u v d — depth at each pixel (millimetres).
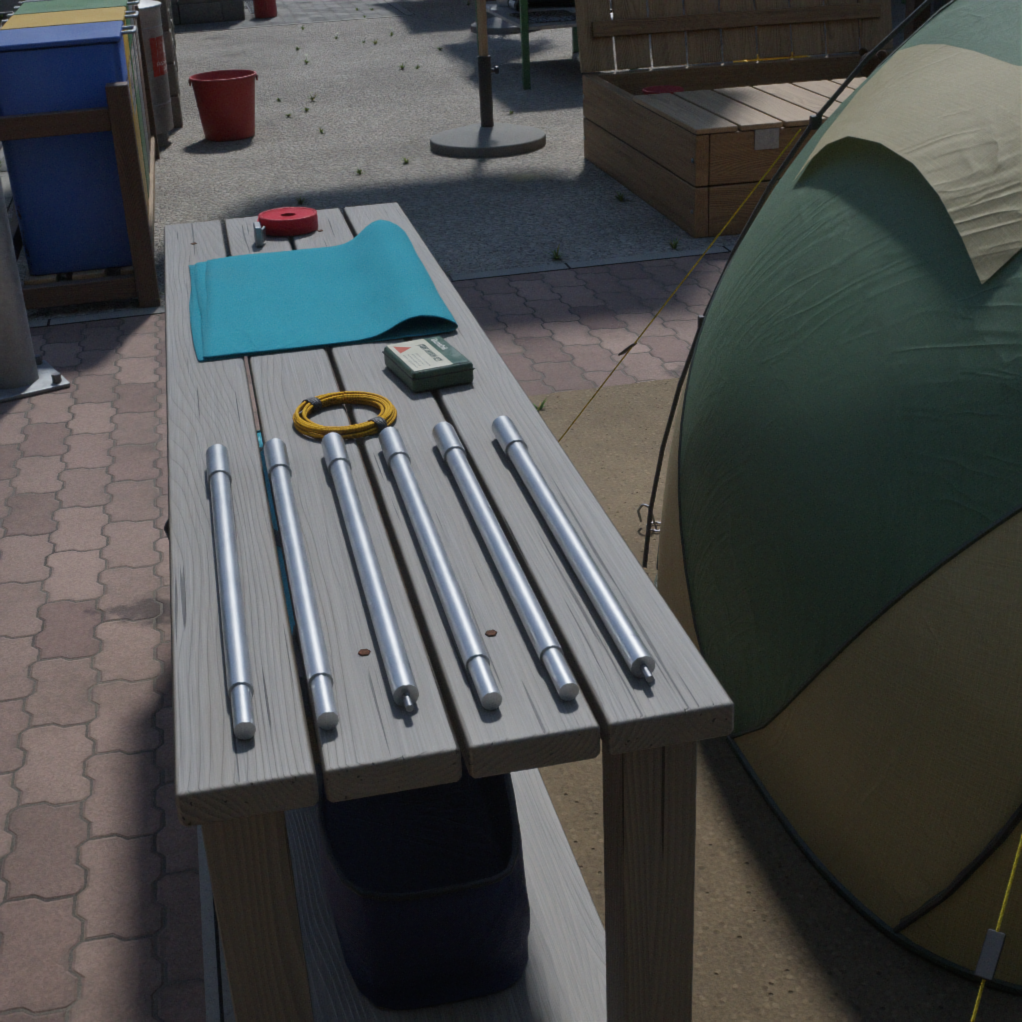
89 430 3220
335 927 1459
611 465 2914
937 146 1635
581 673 1064
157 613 2441
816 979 1605
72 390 3463
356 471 1410
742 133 4336
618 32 5436
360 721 1014
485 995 1364
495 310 3877
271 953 1081
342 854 1551
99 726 2135
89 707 2183
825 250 1791
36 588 2543
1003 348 1492
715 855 1807
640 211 4785
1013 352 1482
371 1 11235
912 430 1564
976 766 1505
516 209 4886
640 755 1078
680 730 1013
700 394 2081
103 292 4015
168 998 1623
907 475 1563
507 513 1309
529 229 4636
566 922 1450
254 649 1110
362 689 1051
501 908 1321
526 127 5904
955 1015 1545
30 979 1659
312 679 1040
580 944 1421
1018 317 1489
